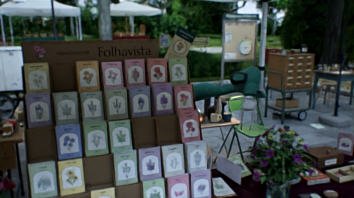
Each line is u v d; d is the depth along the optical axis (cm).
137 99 141.7
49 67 136.1
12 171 348.4
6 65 511.6
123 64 146.8
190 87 151.0
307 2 1056.0
